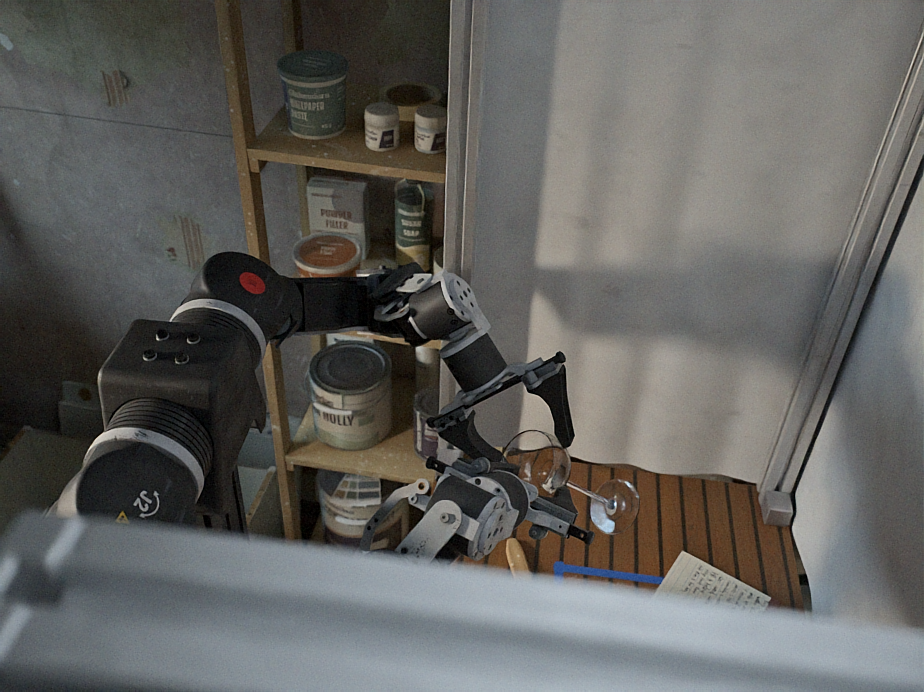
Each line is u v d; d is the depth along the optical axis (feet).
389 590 0.673
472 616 0.658
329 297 3.489
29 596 0.711
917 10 3.302
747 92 3.554
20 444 6.764
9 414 7.668
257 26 5.149
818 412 4.293
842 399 4.091
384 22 4.994
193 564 0.685
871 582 3.530
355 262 5.115
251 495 6.786
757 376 4.428
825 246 3.927
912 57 3.339
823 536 4.205
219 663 0.622
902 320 3.548
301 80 4.401
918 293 3.433
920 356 3.355
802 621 0.667
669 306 4.234
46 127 5.836
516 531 4.519
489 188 3.970
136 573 0.679
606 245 4.081
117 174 5.955
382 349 5.987
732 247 3.978
